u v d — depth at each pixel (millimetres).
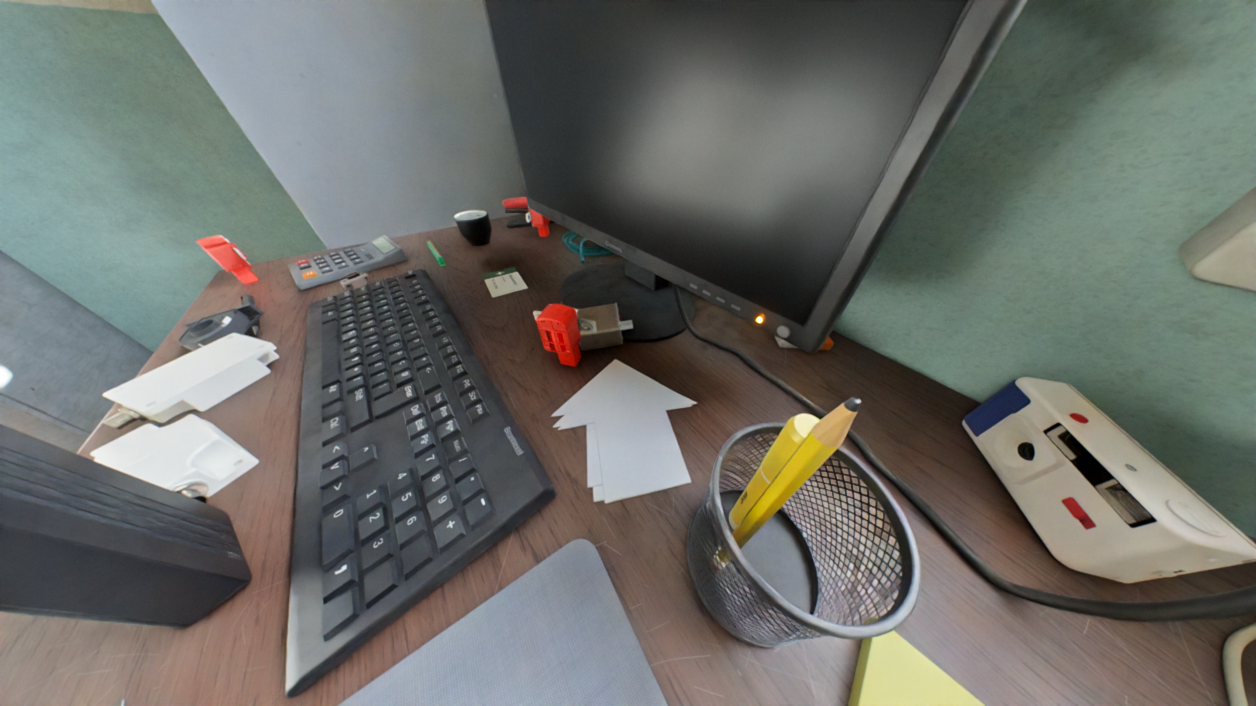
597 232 380
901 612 96
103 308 883
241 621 160
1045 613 166
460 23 731
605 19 234
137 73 736
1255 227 141
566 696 139
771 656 153
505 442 226
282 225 1025
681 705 140
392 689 140
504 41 353
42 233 765
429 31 707
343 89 672
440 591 171
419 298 379
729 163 208
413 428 233
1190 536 141
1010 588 169
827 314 203
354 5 623
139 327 945
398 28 675
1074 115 192
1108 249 201
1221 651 154
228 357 286
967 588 175
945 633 160
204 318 344
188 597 149
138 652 149
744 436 151
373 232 837
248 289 436
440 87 769
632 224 318
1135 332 205
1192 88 161
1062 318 228
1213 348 184
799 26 150
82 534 119
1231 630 160
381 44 672
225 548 174
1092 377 227
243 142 888
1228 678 144
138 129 775
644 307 383
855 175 159
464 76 786
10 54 637
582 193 366
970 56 116
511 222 657
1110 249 200
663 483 219
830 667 150
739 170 205
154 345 984
